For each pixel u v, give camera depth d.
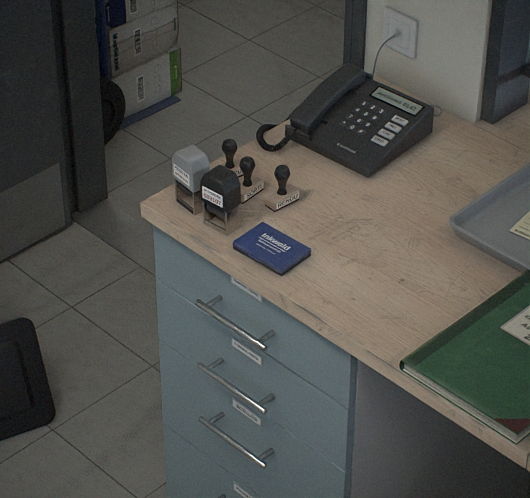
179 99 4.677
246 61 4.855
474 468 3.054
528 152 2.862
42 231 4.123
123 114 4.477
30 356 3.574
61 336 3.861
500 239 2.657
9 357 3.548
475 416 2.327
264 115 4.621
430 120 2.877
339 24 5.029
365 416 2.643
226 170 2.628
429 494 2.960
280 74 4.797
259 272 2.593
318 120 2.862
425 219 2.705
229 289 2.696
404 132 2.833
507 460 3.150
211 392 2.895
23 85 3.841
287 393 2.707
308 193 2.764
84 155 4.158
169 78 4.647
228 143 2.753
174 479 3.153
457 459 2.980
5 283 4.019
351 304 2.530
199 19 5.054
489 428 2.313
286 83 4.758
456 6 2.847
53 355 3.807
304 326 2.580
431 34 2.924
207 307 2.697
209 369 2.787
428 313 2.513
